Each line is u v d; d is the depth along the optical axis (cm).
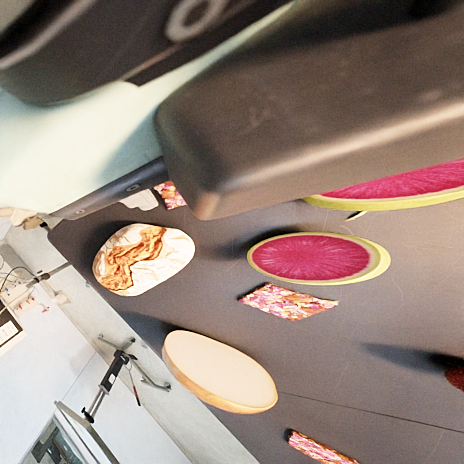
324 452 26.6
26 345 178.0
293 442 29.1
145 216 30.1
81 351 199.7
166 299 34.4
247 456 130.5
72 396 166.5
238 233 22.9
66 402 161.2
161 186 26.0
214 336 31.1
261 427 32.5
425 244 15.0
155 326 39.3
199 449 165.0
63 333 204.4
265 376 24.8
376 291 17.7
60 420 150.7
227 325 28.8
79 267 48.9
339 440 25.2
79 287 183.5
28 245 219.3
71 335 207.2
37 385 159.8
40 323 199.9
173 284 32.1
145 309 39.1
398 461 22.0
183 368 27.1
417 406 19.1
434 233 14.5
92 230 39.6
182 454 175.9
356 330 19.7
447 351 16.4
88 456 143.4
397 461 22.0
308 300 20.7
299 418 27.5
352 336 20.1
